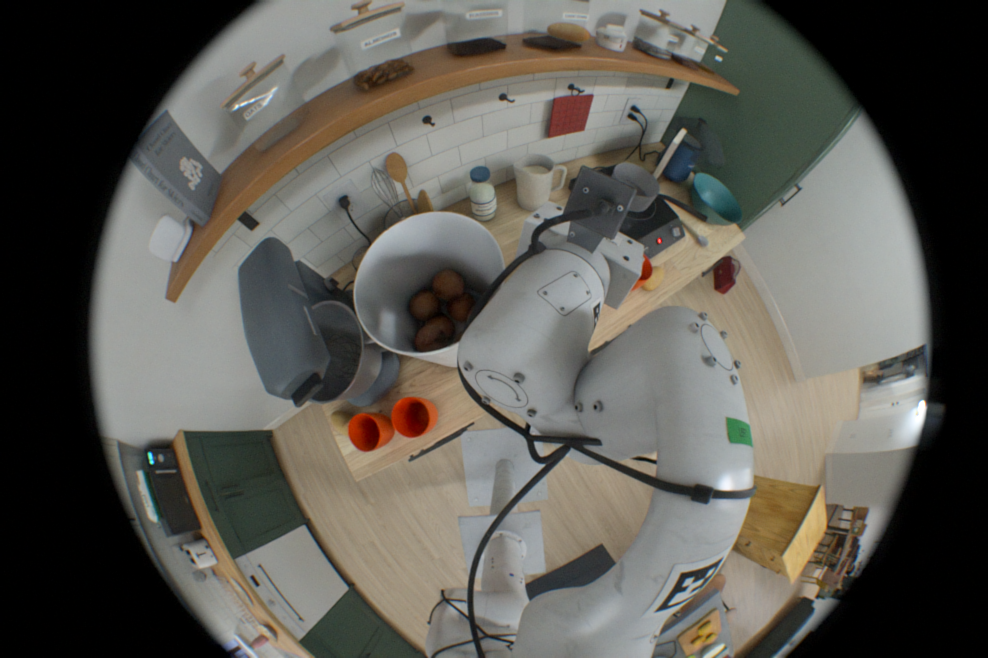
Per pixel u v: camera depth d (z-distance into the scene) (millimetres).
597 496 1387
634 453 131
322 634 508
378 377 606
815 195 737
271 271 318
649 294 706
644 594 55
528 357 126
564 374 134
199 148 122
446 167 612
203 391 586
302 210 451
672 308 117
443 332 553
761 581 1001
